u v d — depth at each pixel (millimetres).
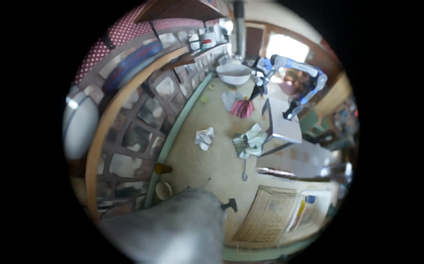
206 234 66
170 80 358
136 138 275
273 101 536
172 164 473
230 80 548
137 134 276
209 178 395
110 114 60
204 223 91
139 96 235
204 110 603
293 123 427
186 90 523
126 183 214
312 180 370
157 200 376
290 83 1813
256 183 349
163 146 448
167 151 493
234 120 525
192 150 490
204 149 477
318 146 859
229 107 571
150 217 59
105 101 106
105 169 124
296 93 1579
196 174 427
